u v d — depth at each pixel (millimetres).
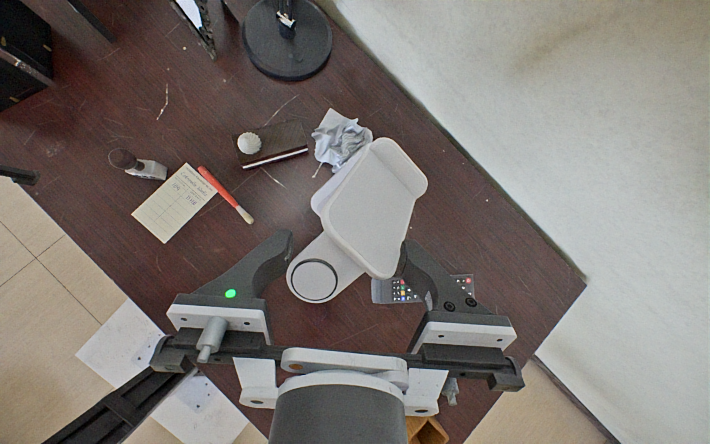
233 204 475
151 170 433
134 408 404
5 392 1039
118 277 451
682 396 612
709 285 378
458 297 154
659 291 449
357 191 197
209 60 506
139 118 481
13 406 1038
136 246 459
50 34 476
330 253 183
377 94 539
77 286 1105
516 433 1253
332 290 189
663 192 336
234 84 507
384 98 540
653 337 542
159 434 1085
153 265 459
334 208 171
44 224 1114
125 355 684
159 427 1087
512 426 1254
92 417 364
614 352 693
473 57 395
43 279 1093
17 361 1054
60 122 465
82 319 1095
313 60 511
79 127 468
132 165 398
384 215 205
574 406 1299
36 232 1107
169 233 466
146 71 491
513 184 524
